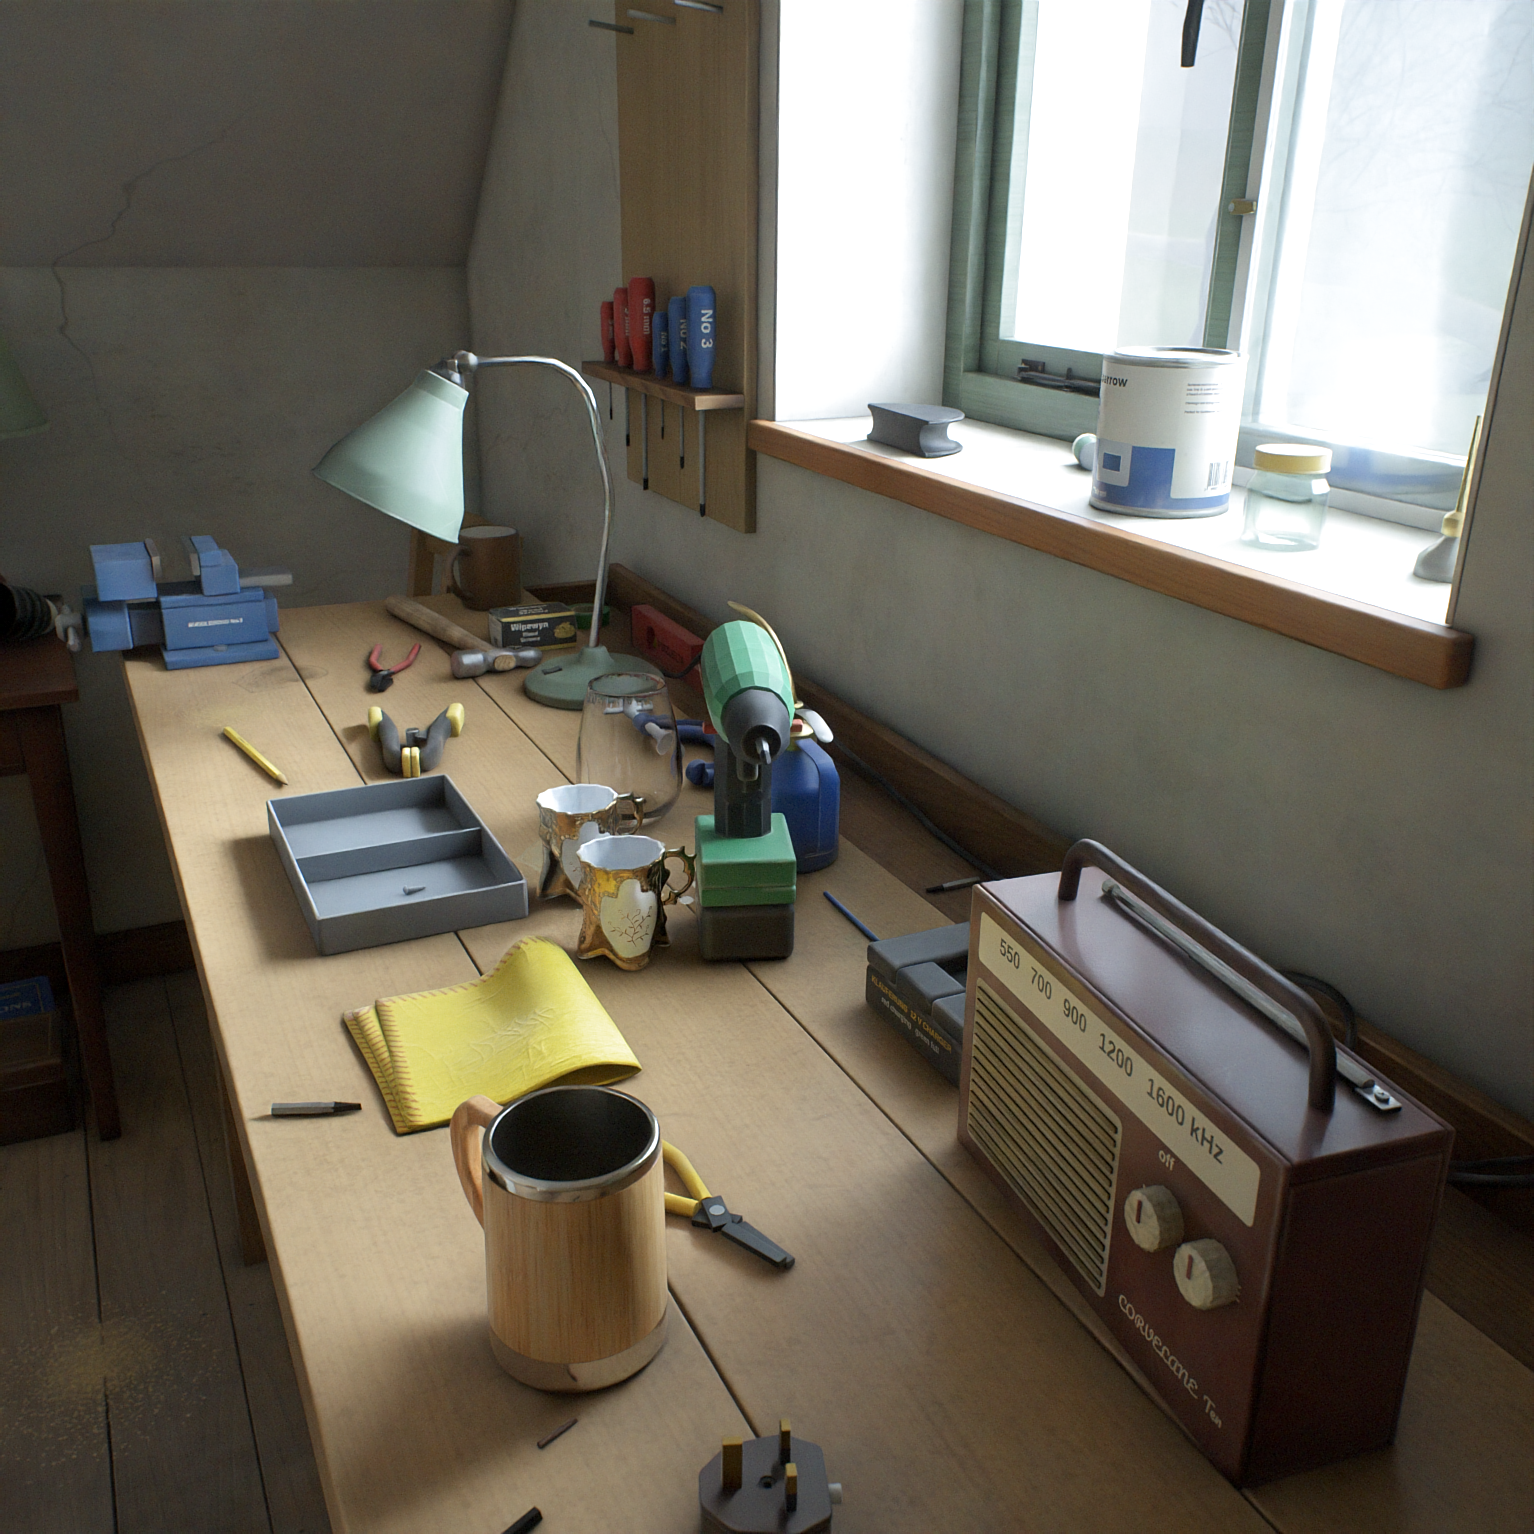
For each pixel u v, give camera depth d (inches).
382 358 103.45
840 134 60.78
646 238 72.02
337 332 101.67
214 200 92.40
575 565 91.66
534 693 61.73
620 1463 24.98
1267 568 39.32
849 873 46.56
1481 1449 25.57
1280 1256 22.99
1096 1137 27.44
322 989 39.52
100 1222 84.66
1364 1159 22.82
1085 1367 27.11
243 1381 74.04
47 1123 91.76
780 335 62.53
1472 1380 27.03
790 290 62.06
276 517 103.94
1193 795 42.84
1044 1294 28.87
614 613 80.48
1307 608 36.72
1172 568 40.94
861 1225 30.70
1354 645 35.56
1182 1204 25.06
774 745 35.29
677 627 70.45
